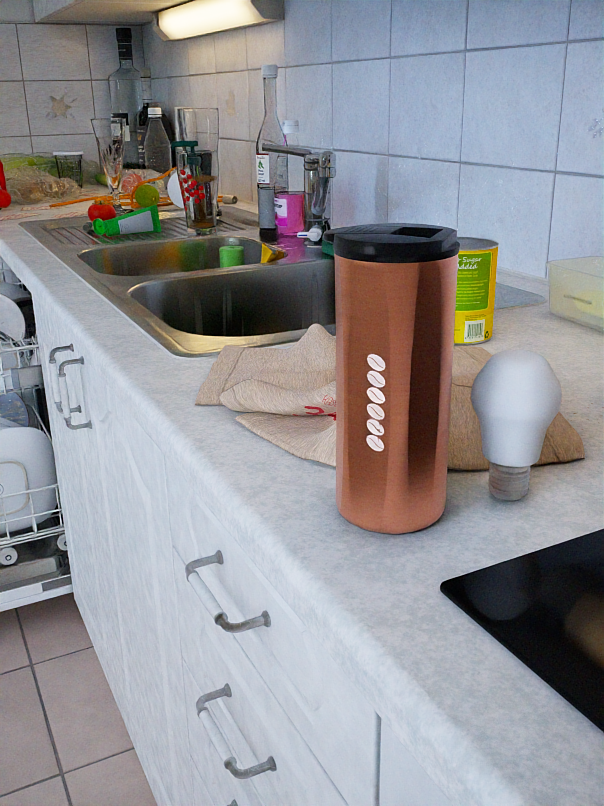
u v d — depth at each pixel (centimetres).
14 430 159.7
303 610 44.7
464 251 81.1
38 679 169.5
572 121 102.1
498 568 44.1
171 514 80.4
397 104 135.7
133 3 195.8
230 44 193.1
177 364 80.4
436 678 36.6
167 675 96.1
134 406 73.5
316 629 43.4
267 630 60.0
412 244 41.7
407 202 138.1
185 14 195.8
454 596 41.8
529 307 98.8
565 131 103.4
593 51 97.3
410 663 37.6
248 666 66.0
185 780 97.5
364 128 146.3
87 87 250.3
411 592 42.9
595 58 97.2
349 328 44.7
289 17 164.4
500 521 49.8
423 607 41.6
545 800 30.2
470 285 82.2
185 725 91.9
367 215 150.6
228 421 66.0
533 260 112.9
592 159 100.3
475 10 114.6
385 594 42.8
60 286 115.0
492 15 111.7
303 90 164.4
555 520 49.8
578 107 100.8
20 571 166.4
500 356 49.4
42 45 241.1
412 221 137.8
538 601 41.2
